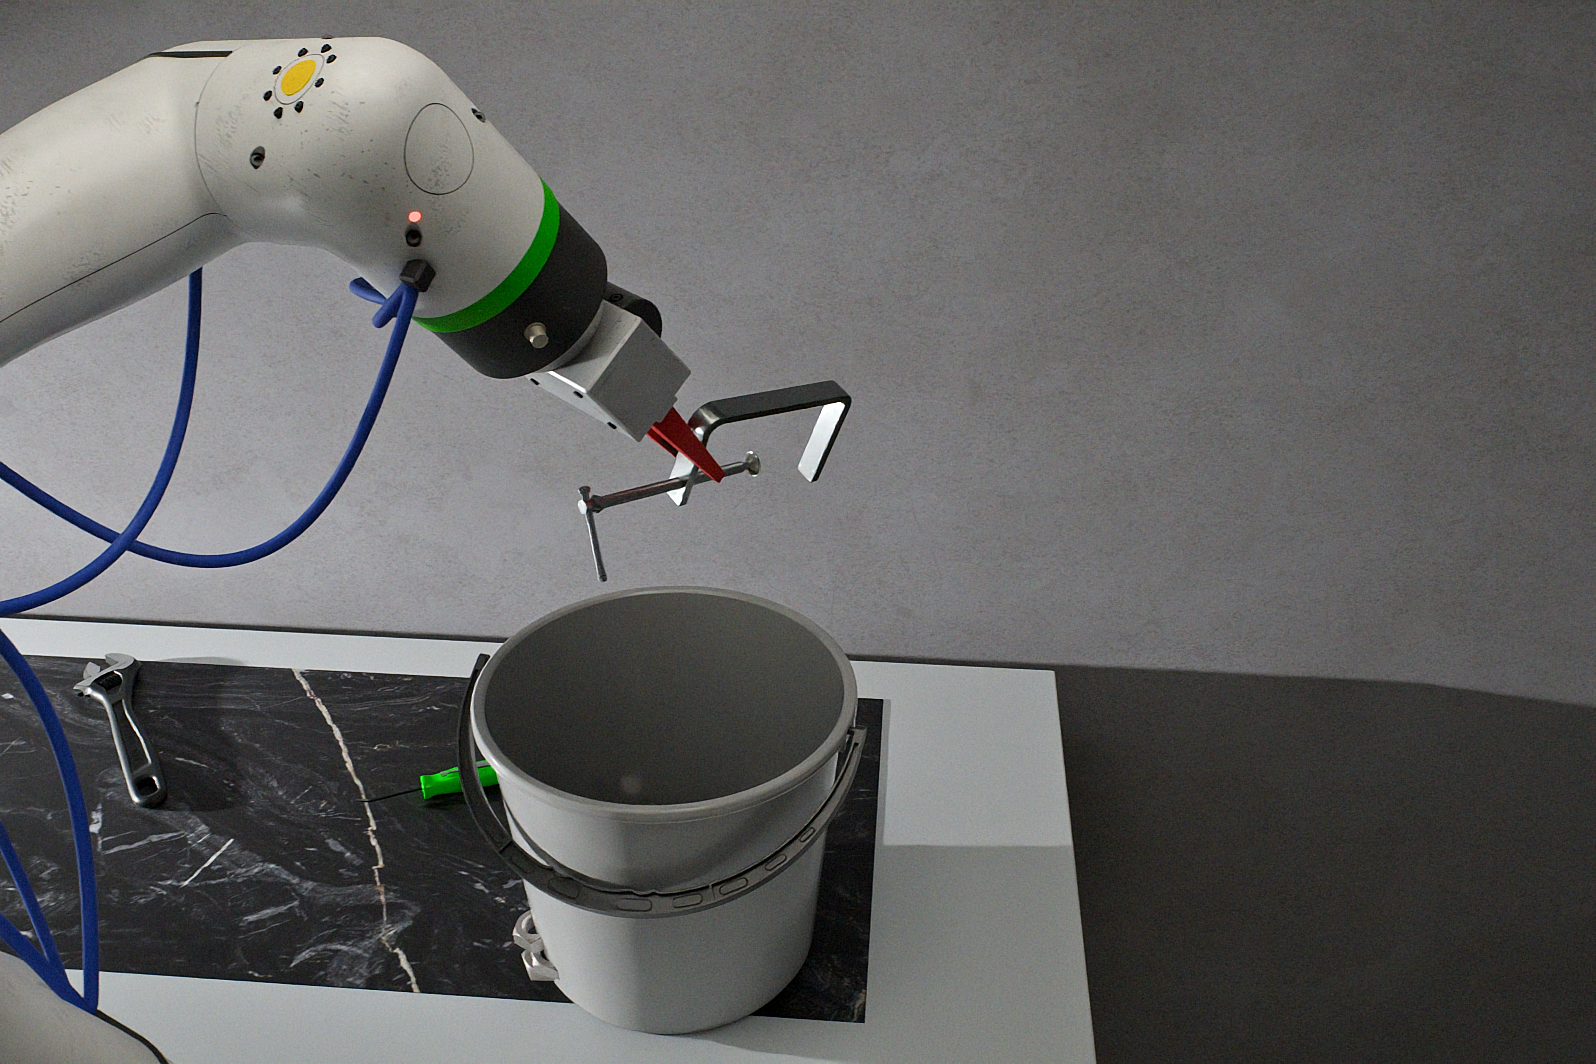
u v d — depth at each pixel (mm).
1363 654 1599
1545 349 1417
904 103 1354
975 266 1423
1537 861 1715
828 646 1165
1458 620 1569
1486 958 1792
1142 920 1808
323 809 1373
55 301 741
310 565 1654
